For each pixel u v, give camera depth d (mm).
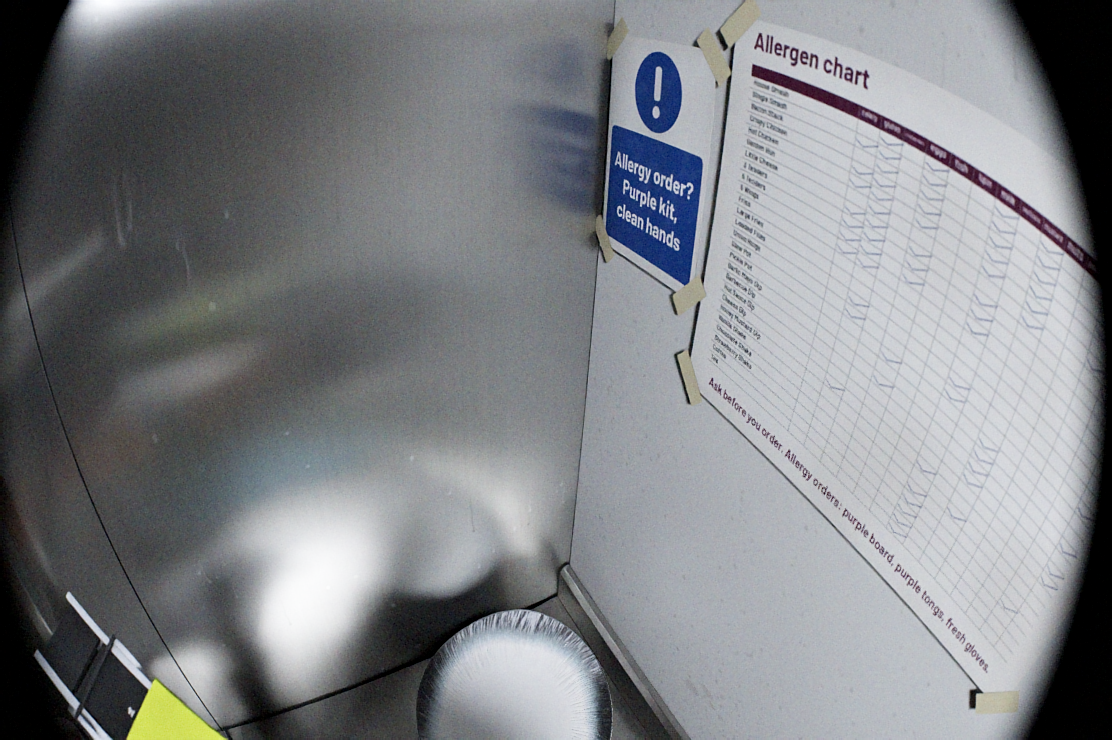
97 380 351
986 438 242
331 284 465
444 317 548
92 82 252
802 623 431
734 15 358
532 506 749
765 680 485
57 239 280
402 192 466
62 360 319
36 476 326
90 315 327
